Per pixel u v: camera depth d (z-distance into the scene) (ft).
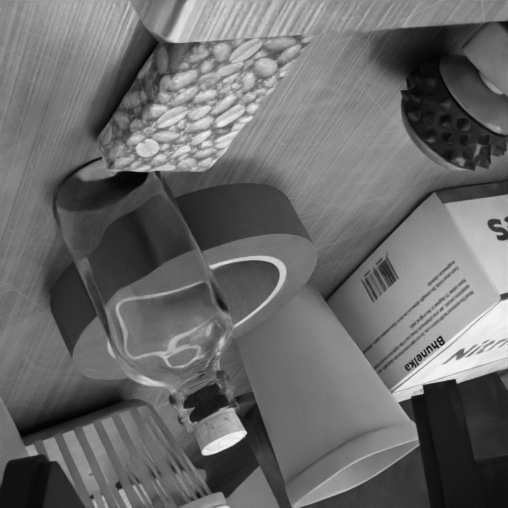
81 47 0.892
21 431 1.686
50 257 1.204
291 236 1.274
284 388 1.568
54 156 1.021
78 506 0.524
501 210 1.649
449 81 1.138
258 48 0.936
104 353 1.326
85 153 1.043
